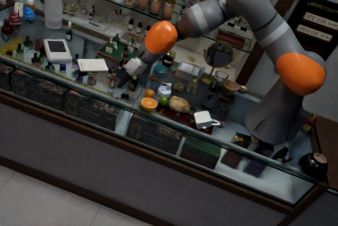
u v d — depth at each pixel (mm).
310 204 1409
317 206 1447
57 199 1862
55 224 1747
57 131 1594
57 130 1589
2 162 1914
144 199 1759
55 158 1747
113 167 1655
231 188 1491
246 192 1479
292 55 1204
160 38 1263
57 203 1843
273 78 2682
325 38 2319
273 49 1242
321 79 1207
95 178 1763
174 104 1427
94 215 1845
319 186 1328
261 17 1183
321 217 1485
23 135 1694
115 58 1611
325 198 1402
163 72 1654
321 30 2323
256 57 2321
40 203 1817
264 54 2571
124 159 1588
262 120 1419
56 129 1586
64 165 1766
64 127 1560
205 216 1697
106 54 1646
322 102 2697
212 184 1512
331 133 1644
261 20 1190
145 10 2612
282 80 1383
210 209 1646
